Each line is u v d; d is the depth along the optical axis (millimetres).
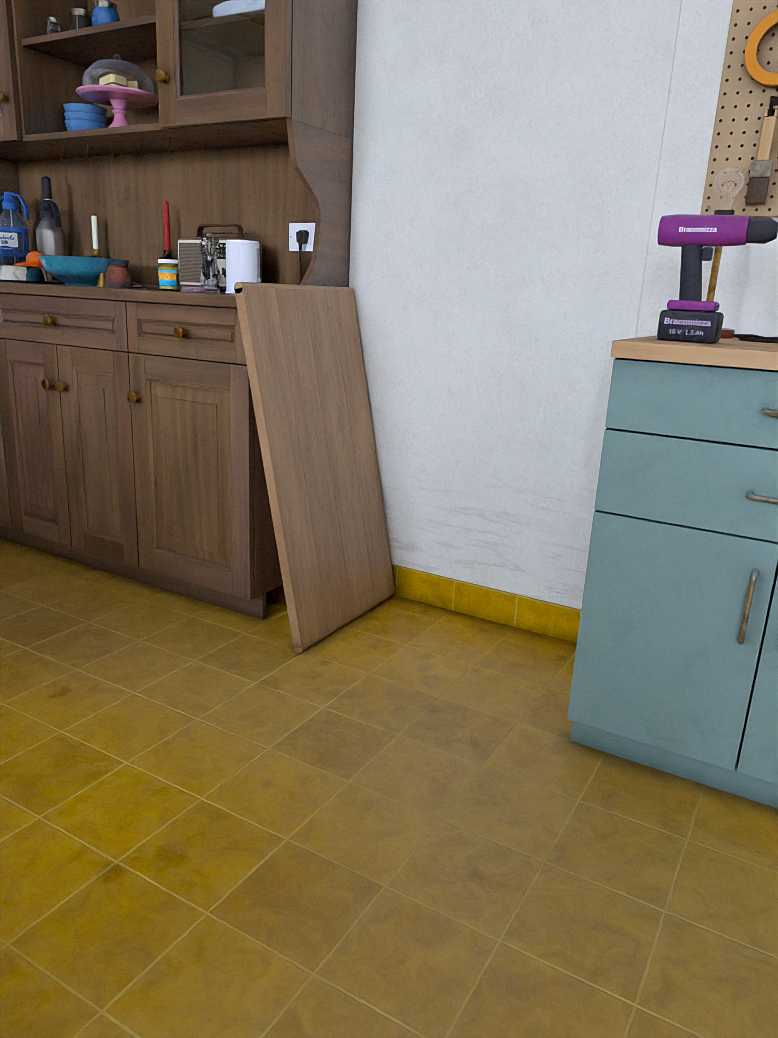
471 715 1768
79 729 1644
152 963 1089
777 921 1214
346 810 1427
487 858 1322
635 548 1457
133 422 2227
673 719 1496
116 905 1187
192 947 1118
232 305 1920
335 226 2171
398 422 2306
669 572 1435
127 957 1097
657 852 1355
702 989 1087
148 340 2123
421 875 1276
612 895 1252
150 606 2279
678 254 1814
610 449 1438
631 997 1070
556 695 1875
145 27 2142
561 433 2058
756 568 1355
